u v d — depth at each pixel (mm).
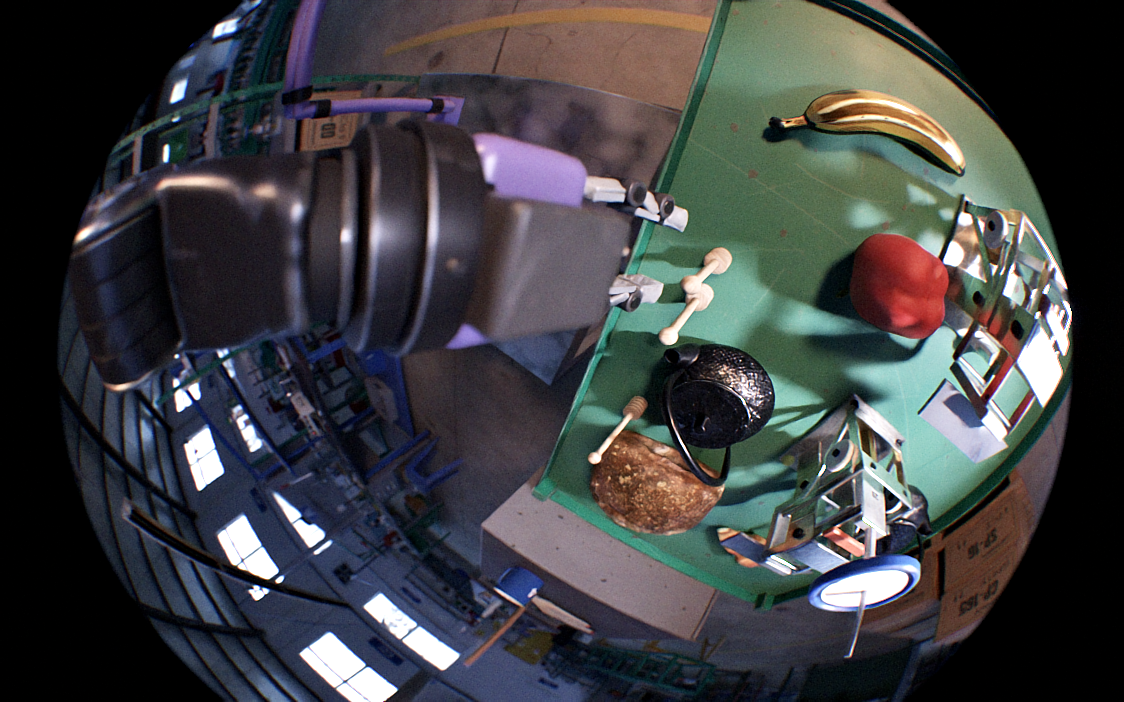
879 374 208
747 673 2755
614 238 73
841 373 233
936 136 64
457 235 56
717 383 249
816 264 209
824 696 1011
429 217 52
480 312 66
